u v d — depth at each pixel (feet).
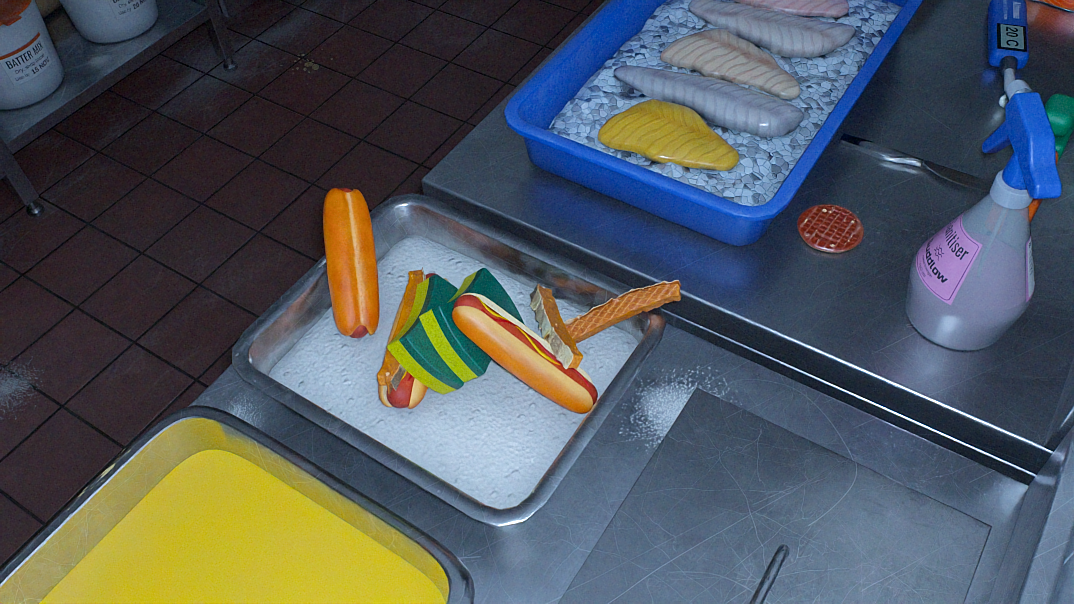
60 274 7.278
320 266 2.881
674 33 3.809
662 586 2.376
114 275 7.245
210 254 7.345
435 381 2.601
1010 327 2.875
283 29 9.320
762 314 2.952
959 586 2.341
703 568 2.402
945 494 2.523
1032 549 2.087
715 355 2.857
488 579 2.427
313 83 8.722
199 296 7.064
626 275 3.127
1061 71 3.668
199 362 6.657
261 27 9.361
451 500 2.342
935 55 3.771
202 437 2.591
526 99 3.321
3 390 6.575
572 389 2.532
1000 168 3.331
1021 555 2.178
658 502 2.528
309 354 2.819
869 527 2.454
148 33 8.099
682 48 3.642
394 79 8.705
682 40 3.665
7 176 7.335
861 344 2.859
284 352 2.834
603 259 3.142
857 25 3.778
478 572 2.440
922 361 2.808
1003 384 2.742
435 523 2.536
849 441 2.642
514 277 2.985
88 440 6.272
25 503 5.984
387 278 2.996
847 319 2.923
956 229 2.646
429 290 2.671
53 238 7.541
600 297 2.804
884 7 3.874
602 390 2.686
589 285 2.799
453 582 2.202
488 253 2.987
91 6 7.703
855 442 2.639
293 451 2.469
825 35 3.638
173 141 8.266
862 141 3.413
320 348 2.832
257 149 8.143
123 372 6.630
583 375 2.634
